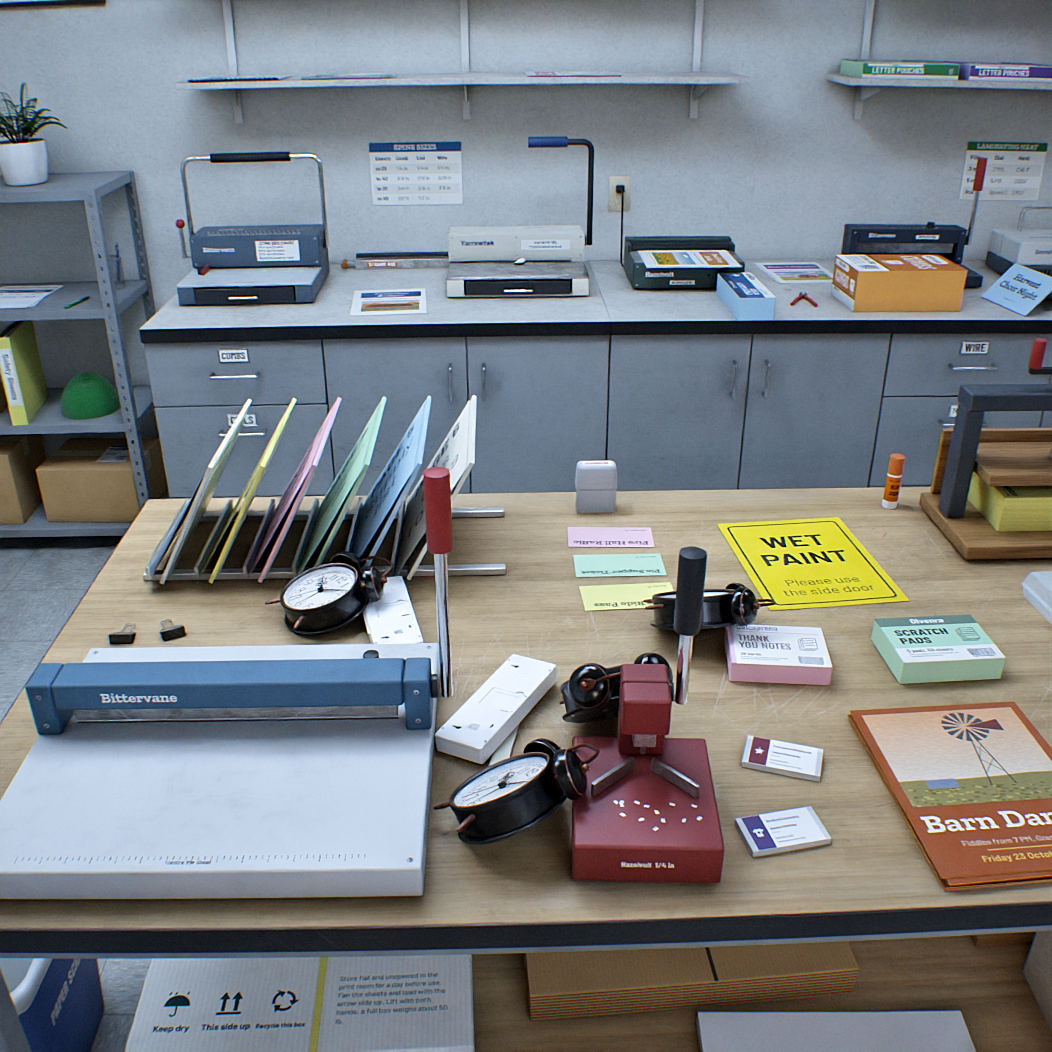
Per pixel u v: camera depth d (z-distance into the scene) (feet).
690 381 9.680
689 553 3.382
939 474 5.809
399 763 3.757
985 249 11.615
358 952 3.518
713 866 3.359
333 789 3.632
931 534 5.648
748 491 6.147
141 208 11.149
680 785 3.574
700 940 3.337
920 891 3.380
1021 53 10.658
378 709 3.951
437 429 9.828
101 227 10.027
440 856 3.545
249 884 3.313
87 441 12.080
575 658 4.610
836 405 9.830
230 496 10.114
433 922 3.287
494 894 3.392
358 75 10.139
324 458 9.929
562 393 9.699
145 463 11.270
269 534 5.332
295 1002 4.585
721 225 11.424
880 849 3.554
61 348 11.835
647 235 11.454
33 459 11.928
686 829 3.403
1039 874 3.388
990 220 11.465
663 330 9.408
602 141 10.982
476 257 10.506
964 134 11.031
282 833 3.438
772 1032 5.329
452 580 5.229
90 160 10.899
